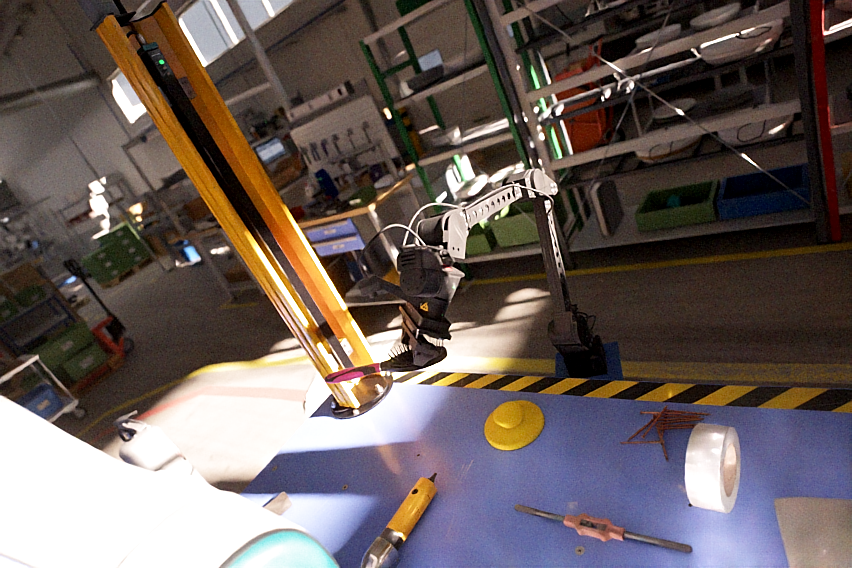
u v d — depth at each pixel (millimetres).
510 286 3350
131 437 2260
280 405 3297
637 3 2342
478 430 1066
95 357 5447
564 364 1443
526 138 2846
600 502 808
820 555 615
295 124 3607
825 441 732
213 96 1089
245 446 3047
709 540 686
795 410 795
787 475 714
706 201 2895
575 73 4307
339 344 1316
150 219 8726
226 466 2947
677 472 795
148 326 6659
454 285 869
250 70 8683
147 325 6730
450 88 6920
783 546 641
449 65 2921
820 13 1941
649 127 4281
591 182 2919
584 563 735
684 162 2606
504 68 2686
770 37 2168
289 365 3765
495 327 2988
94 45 10725
